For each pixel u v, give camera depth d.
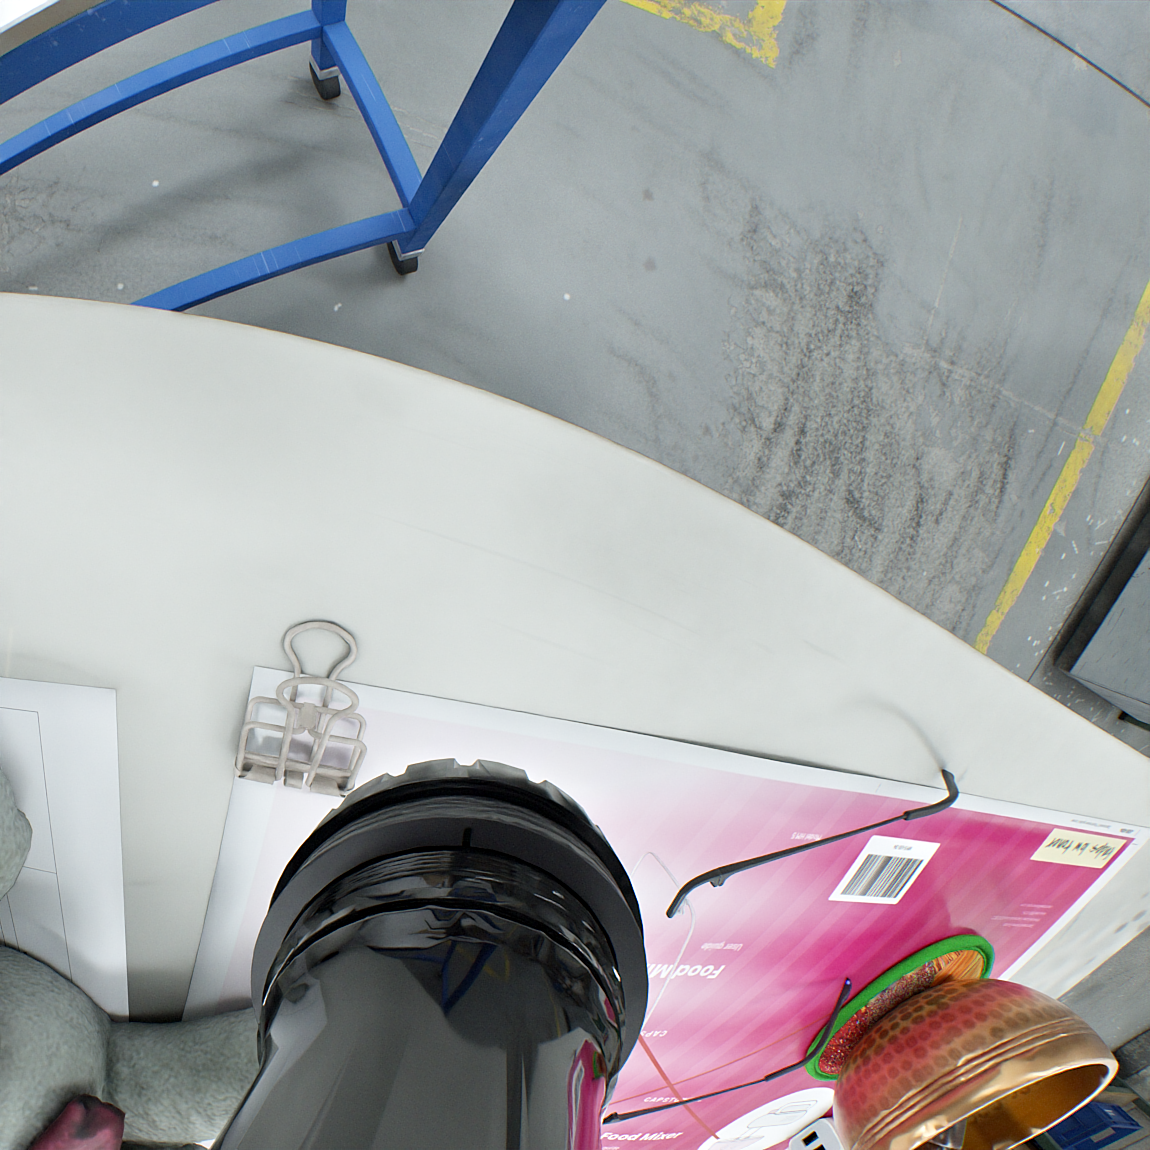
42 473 0.137
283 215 0.731
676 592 0.104
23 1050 0.159
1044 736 0.064
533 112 0.539
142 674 0.151
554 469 0.104
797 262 0.470
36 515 0.141
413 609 0.125
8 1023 0.166
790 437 0.588
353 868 0.052
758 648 0.100
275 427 0.118
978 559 0.473
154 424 0.125
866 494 0.554
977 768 0.078
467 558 0.117
